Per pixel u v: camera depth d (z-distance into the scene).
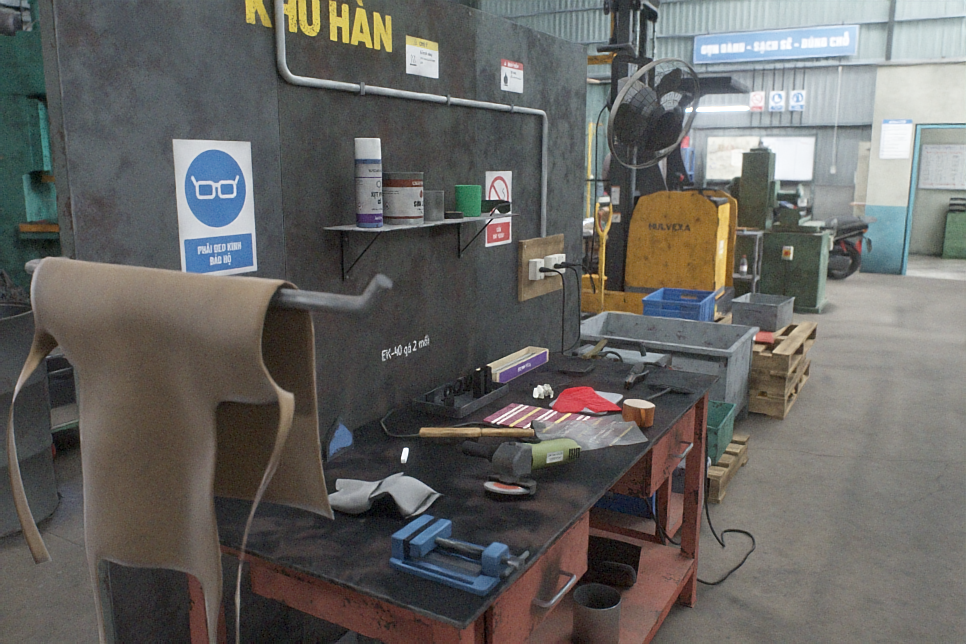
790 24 13.577
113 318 1.145
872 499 3.452
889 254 10.630
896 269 10.617
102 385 1.187
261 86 1.674
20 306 3.351
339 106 1.898
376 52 2.000
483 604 1.198
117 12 1.365
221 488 1.171
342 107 1.908
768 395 4.562
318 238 1.880
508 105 2.609
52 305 1.213
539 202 2.915
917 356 6.062
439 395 2.266
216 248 1.611
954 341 6.588
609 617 2.059
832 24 13.147
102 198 1.377
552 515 1.505
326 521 1.475
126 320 1.132
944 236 12.406
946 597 2.659
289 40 1.732
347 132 1.933
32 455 3.144
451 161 2.360
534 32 2.747
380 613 1.414
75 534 3.096
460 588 1.238
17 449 3.083
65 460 3.870
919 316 7.687
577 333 3.366
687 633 2.460
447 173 2.348
